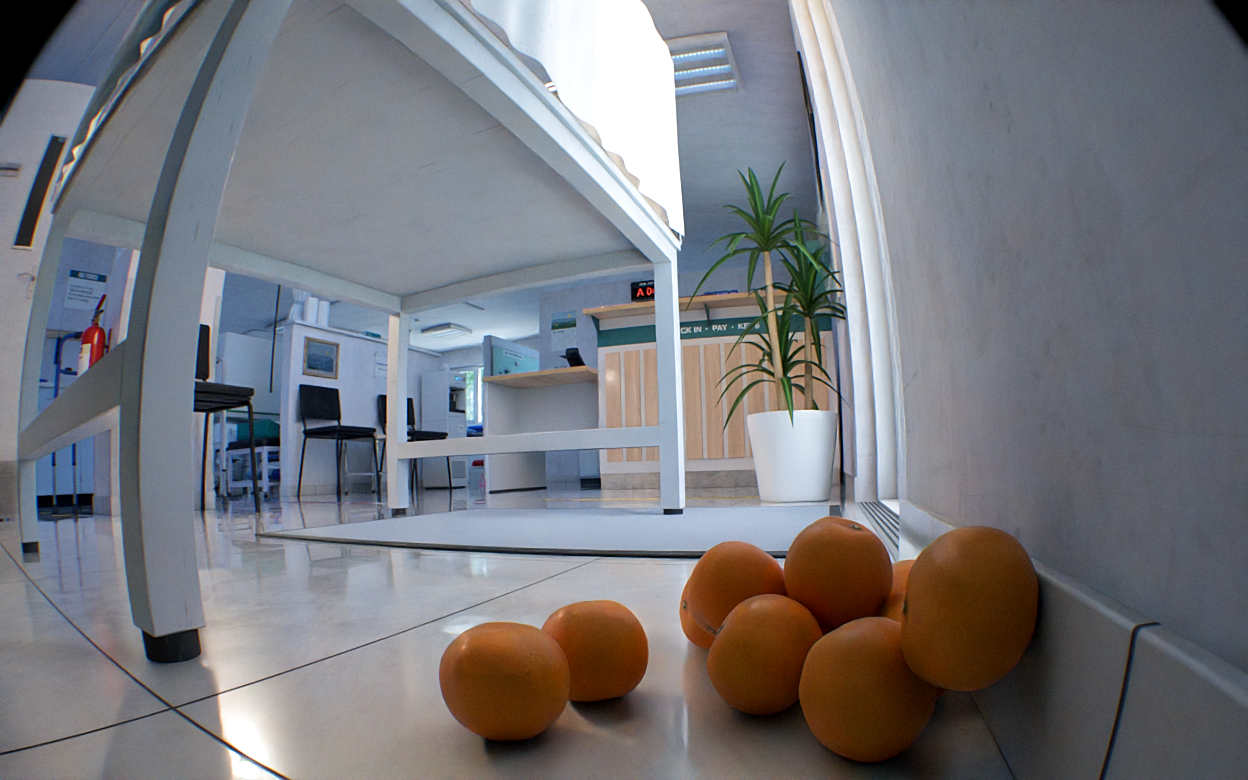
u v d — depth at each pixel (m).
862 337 1.704
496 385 3.892
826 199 2.187
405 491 1.810
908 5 0.239
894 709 0.188
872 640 0.202
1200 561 0.077
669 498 1.494
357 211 1.090
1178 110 0.055
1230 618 0.062
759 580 0.305
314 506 2.348
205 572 0.616
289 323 3.815
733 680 0.254
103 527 1.130
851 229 1.699
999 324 0.232
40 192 1.055
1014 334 0.212
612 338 3.665
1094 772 0.100
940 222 0.322
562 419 4.082
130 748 0.158
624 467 3.661
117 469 1.620
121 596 0.422
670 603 0.529
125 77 1.506
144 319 0.264
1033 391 0.195
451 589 0.599
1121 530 0.120
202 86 0.265
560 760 0.227
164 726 0.191
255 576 0.618
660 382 1.496
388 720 0.255
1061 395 0.165
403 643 0.392
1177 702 0.069
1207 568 0.074
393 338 1.779
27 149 0.847
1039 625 0.164
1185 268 0.074
